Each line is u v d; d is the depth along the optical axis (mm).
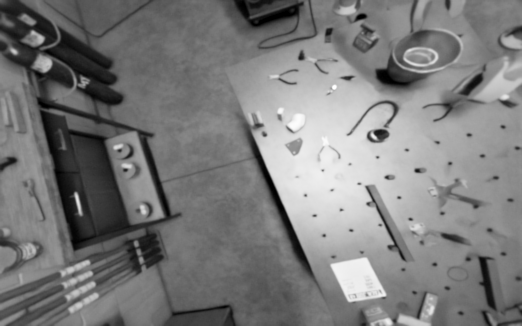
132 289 1388
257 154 1596
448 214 584
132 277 1424
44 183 832
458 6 417
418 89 630
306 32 1611
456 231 577
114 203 1540
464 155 590
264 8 1490
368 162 638
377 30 670
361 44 648
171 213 1692
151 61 1873
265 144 708
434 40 554
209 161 1669
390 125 636
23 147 872
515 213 554
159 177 1745
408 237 598
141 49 1908
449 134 602
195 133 1718
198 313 1489
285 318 1445
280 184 685
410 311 580
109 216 1456
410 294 584
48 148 901
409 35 543
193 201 1664
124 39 1958
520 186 558
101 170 1555
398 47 578
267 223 1532
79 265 1085
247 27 1715
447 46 543
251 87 738
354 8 683
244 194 1587
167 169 1738
